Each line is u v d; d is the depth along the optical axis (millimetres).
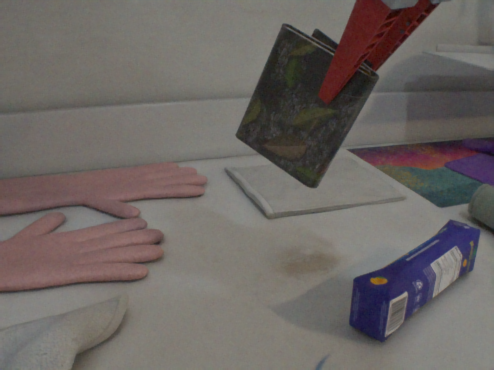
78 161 682
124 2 640
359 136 833
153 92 701
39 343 312
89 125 669
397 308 365
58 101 658
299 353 364
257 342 374
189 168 677
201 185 656
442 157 798
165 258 483
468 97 888
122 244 487
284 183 672
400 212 599
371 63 369
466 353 363
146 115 692
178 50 691
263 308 415
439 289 411
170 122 709
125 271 439
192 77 713
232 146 757
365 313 373
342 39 326
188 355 358
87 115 663
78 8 622
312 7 735
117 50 661
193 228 544
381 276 373
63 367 302
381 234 544
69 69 648
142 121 693
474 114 909
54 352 306
